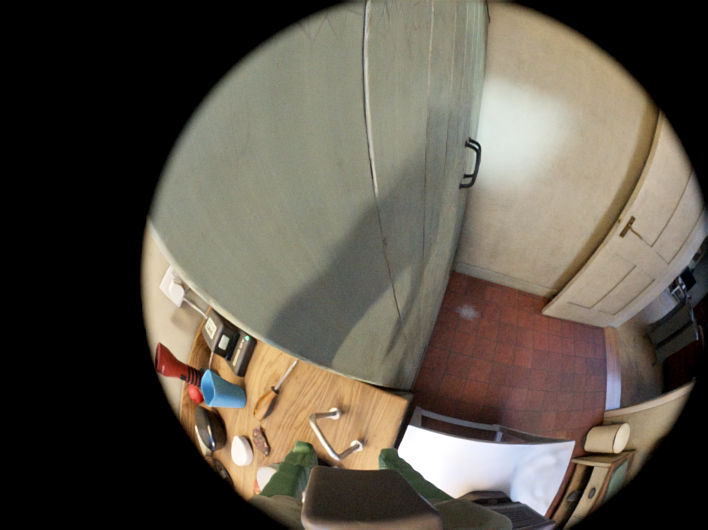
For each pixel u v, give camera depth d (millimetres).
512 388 963
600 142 398
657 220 331
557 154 587
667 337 615
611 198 574
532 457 247
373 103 54
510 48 228
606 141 370
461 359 1101
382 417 212
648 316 1180
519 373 1025
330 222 65
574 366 1003
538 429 749
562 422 740
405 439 308
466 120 293
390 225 125
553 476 180
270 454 112
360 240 93
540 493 148
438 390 976
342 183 63
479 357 1108
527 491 168
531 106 456
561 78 252
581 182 626
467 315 1300
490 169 810
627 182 438
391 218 123
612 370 892
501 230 1092
